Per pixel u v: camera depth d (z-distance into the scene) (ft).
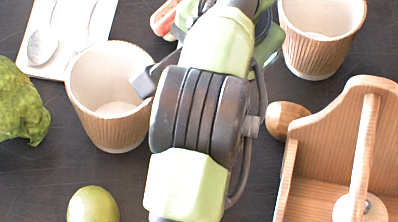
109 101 4.098
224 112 2.280
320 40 3.841
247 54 2.460
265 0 2.793
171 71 2.339
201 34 2.450
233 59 2.412
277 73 4.194
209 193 2.338
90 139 4.032
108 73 3.961
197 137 2.296
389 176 3.749
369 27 4.315
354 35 3.909
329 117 3.484
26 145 4.015
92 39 4.258
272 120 3.917
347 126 3.509
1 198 3.898
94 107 4.064
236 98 2.291
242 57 2.441
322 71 4.099
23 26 4.303
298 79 4.181
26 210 3.874
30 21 4.301
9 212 3.869
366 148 3.196
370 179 3.799
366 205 3.286
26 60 4.191
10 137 3.719
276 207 3.523
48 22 4.248
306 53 3.959
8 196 3.903
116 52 3.866
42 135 3.871
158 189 2.350
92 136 3.915
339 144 3.626
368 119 3.249
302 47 3.936
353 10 4.030
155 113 2.295
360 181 3.137
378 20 4.334
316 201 3.853
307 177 3.890
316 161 3.768
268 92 4.148
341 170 3.787
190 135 2.295
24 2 4.366
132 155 3.997
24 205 3.884
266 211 3.881
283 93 4.146
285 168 3.598
